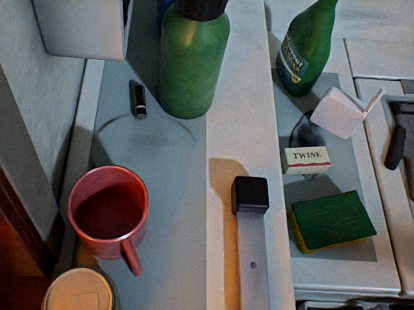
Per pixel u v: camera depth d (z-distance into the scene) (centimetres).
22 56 35.1
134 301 46.1
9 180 29.9
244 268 47.2
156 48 65.6
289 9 83.9
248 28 69.6
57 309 35.2
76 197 45.6
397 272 63.3
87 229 49.6
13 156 29.8
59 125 50.1
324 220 62.9
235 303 46.9
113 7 36.4
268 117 60.5
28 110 37.7
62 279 36.5
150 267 48.1
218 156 56.5
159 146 56.5
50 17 37.6
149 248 49.2
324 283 61.3
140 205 49.6
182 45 46.8
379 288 61.6
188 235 50.4
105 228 49.8
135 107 58.3
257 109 61.1
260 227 49.9
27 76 36.8
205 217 51.7
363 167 72.1
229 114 60.2
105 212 50.8
